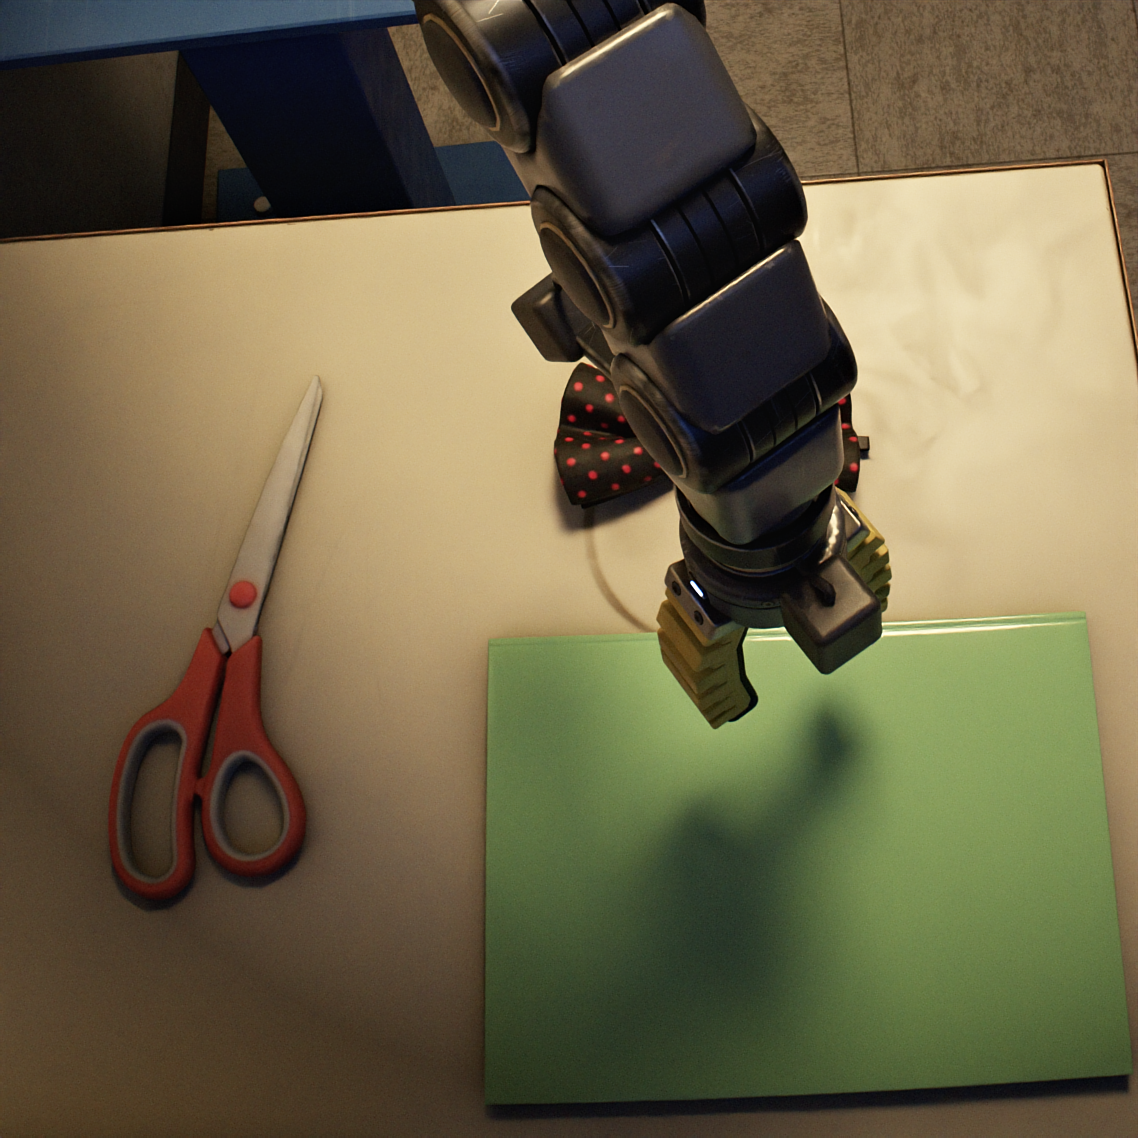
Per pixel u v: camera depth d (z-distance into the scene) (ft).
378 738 2.217
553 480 2.371
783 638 2.236
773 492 1.569
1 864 2.144
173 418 2.418
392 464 2.384
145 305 2.497
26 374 2.451
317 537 2.339
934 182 2.564
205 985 2.079
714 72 1.352
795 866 2.108
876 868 2.105
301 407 2.400
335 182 4.150
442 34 1.308
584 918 2.083
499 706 2.202
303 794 2.186
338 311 2.488
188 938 2.104
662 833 2.128
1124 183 5.842
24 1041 2.046
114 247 2.539
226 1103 2.015
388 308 2.489
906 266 2.504
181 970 2.087
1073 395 2.412
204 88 3.718
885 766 2.161
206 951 2.097
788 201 1.398
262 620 2.288
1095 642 2.258
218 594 2.305
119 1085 2.023
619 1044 2.016
